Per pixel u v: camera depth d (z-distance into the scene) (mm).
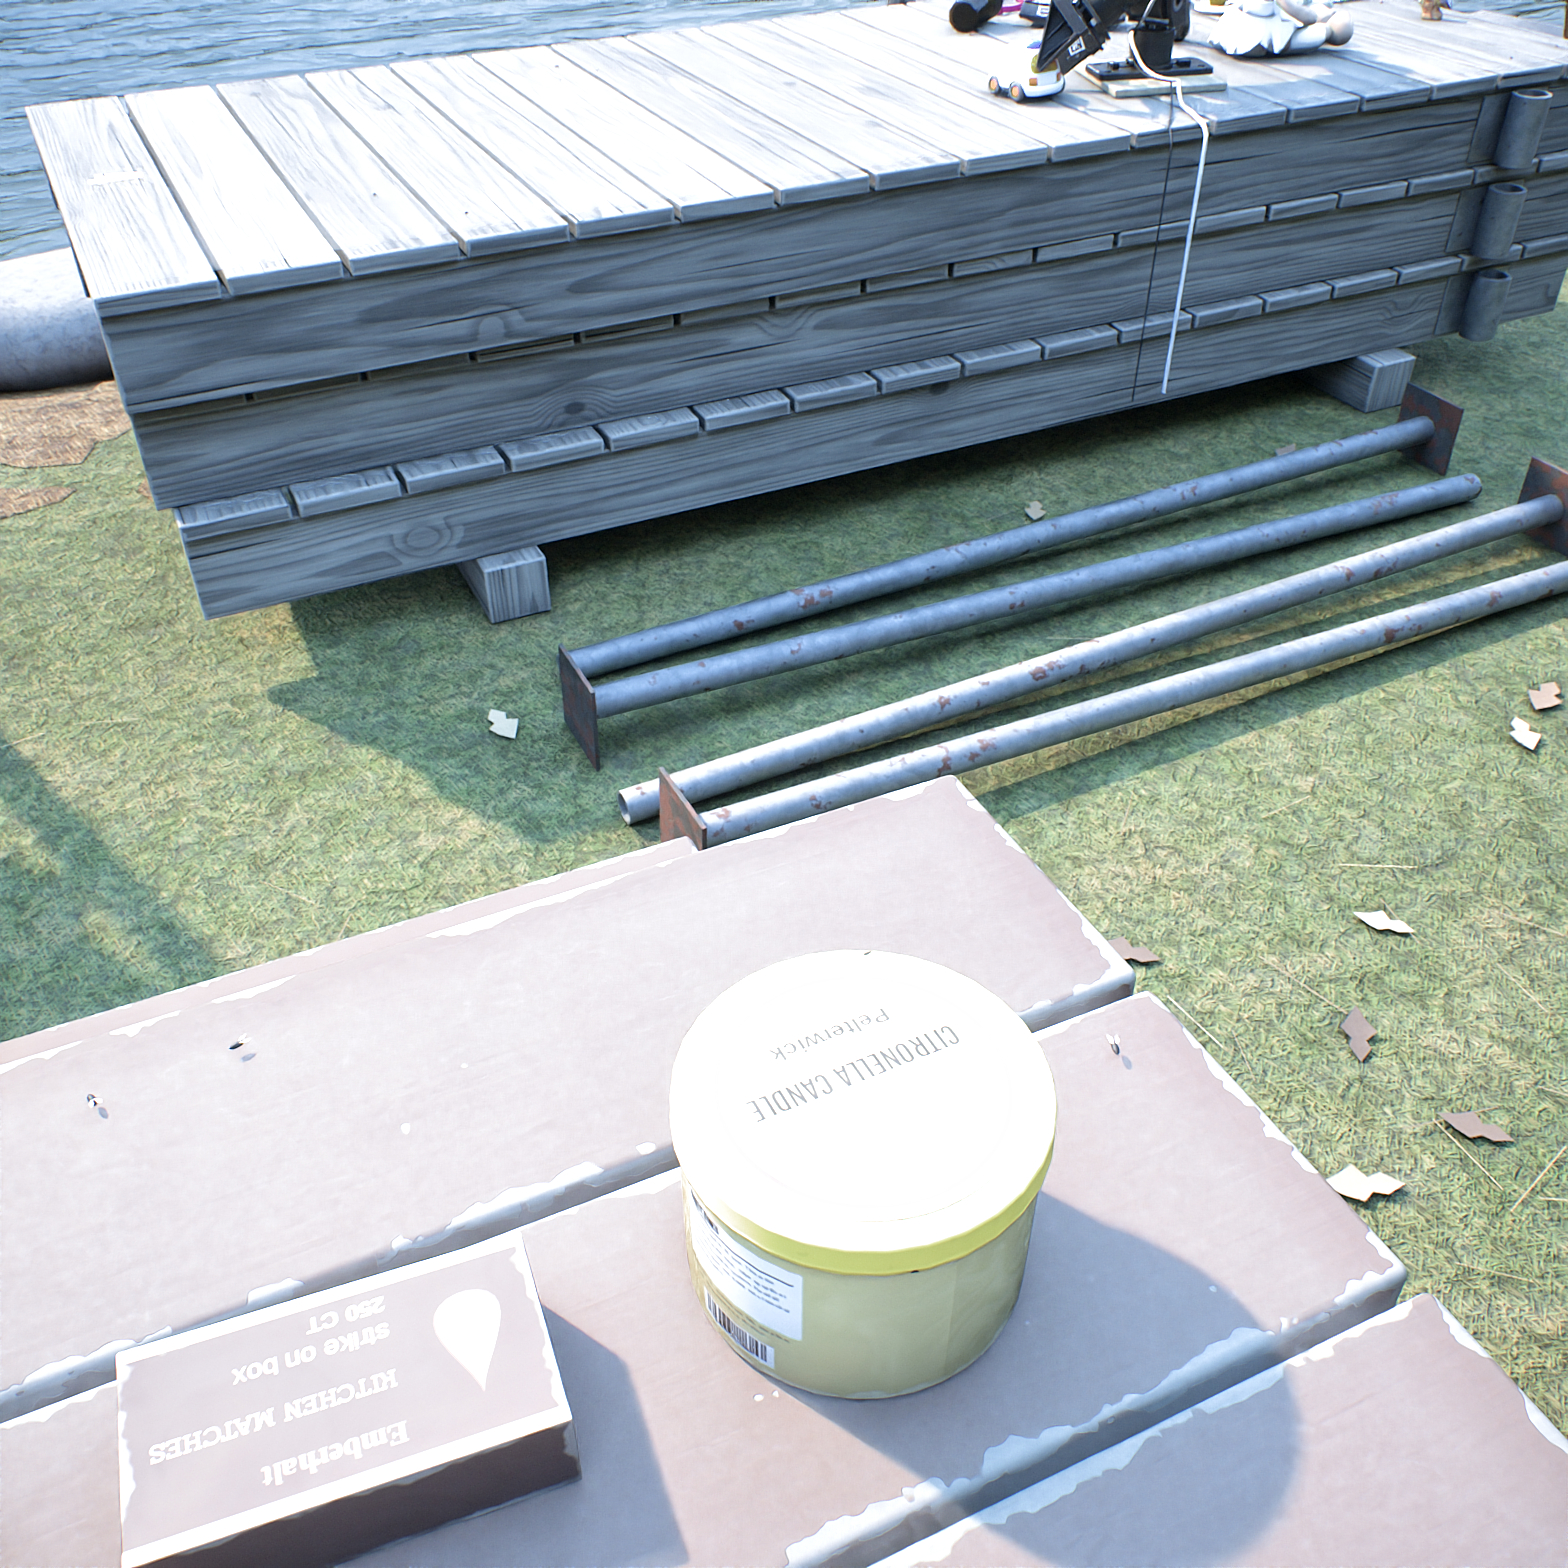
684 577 2245
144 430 1857
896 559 2280
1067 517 2248
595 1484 424
